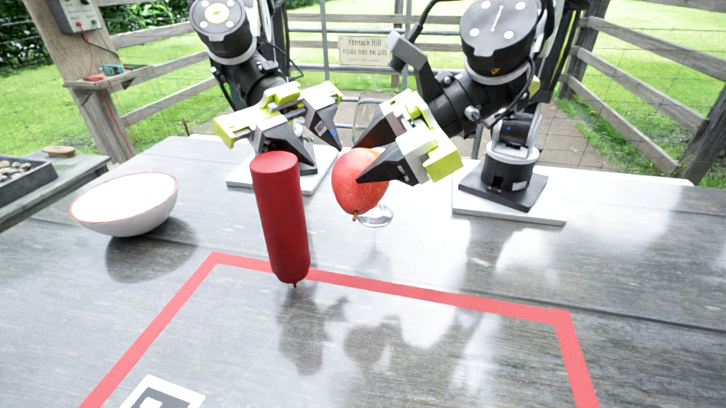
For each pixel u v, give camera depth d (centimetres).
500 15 27.8
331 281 50.0
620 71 265.2
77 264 53.4
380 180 35.5
